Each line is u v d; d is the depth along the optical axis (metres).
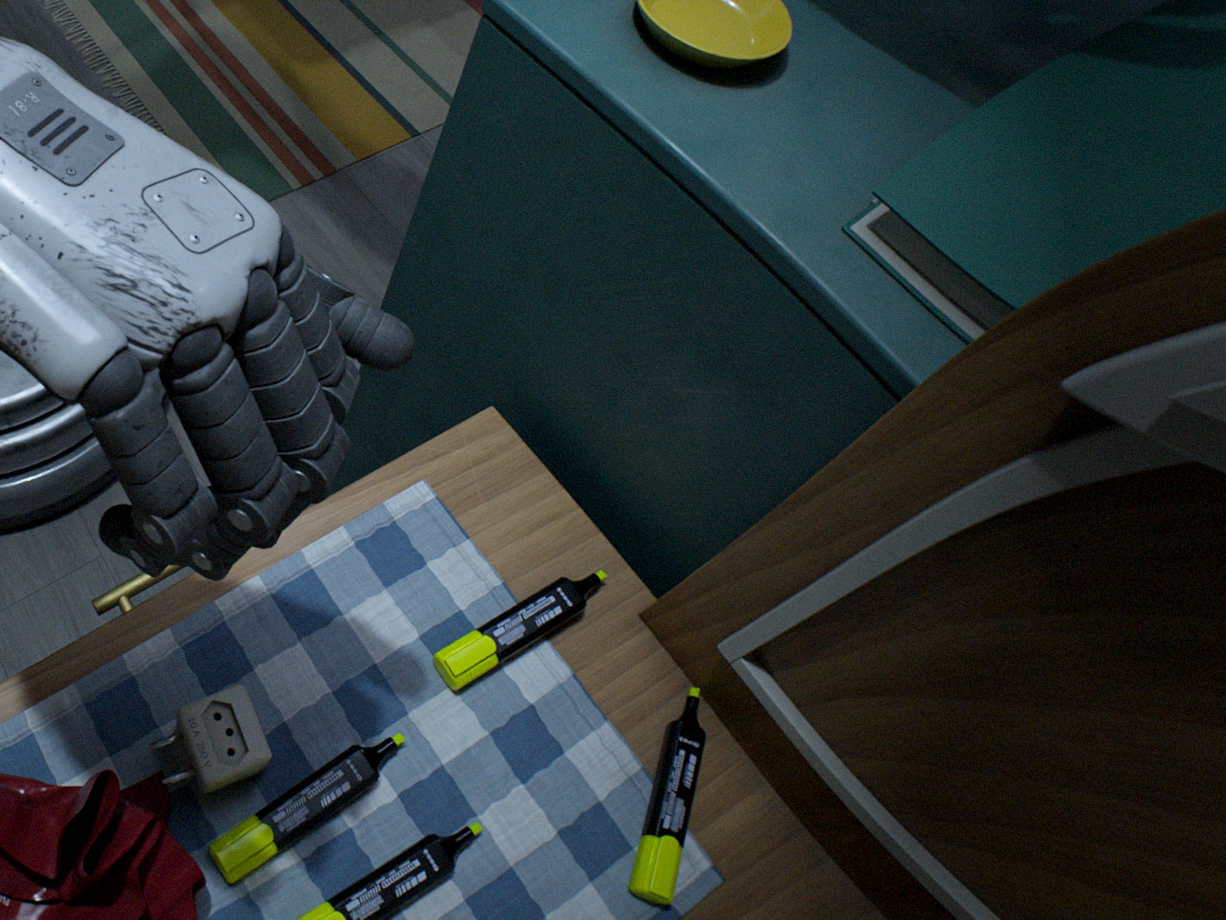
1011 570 0.343
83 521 1.430
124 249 0.282
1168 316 0.278
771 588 0.464
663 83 0.495
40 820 0.498
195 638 0.575
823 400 0.443
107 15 2.105
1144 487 0.301
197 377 0.285
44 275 0.277
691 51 0.489
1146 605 0.319
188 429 0.298
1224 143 0.407
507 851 0.504
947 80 0.501
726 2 0.528
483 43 0.561
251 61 2.017
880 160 0.465
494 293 0.652
